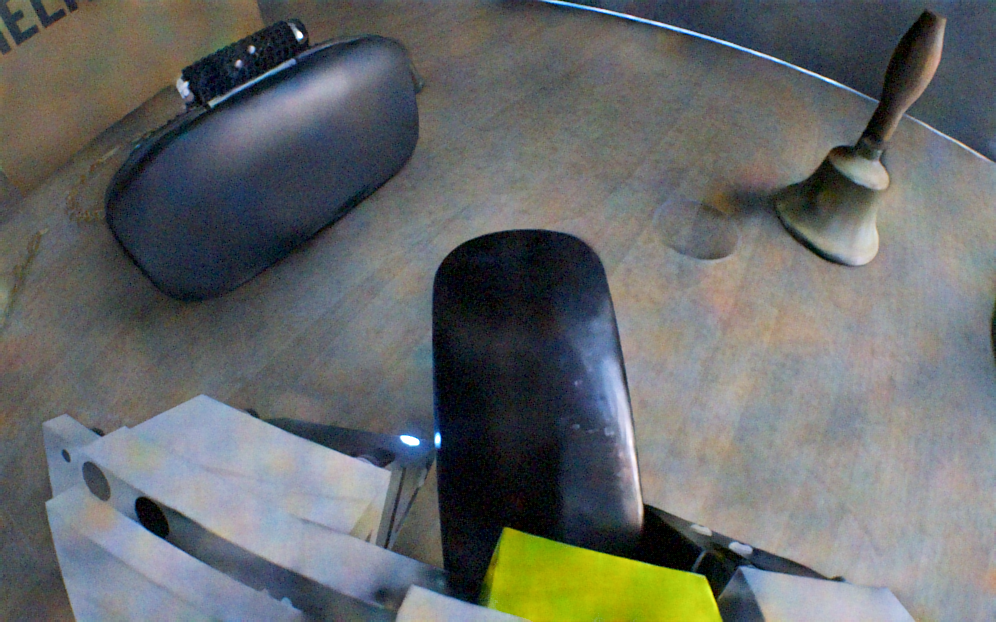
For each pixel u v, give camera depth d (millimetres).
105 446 55
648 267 256
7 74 303
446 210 292
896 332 220
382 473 77
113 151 403
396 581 52
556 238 147
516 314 133
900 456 178
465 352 132
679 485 184
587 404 124
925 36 152
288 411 214
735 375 213
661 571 52
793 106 372
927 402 192
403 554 174
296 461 72
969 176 315
